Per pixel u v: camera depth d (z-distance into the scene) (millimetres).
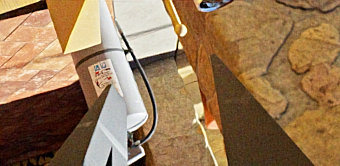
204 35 994
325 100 813
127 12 2617
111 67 2006
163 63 3376
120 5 2525
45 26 2472
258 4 904
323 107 810
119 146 157
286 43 870
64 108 3650
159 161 3113
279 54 863
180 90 3290
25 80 2977
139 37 2947
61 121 3905
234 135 120
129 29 2808
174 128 3186
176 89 3299
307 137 792
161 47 3195
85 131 149
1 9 620
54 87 3222
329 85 823
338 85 821
